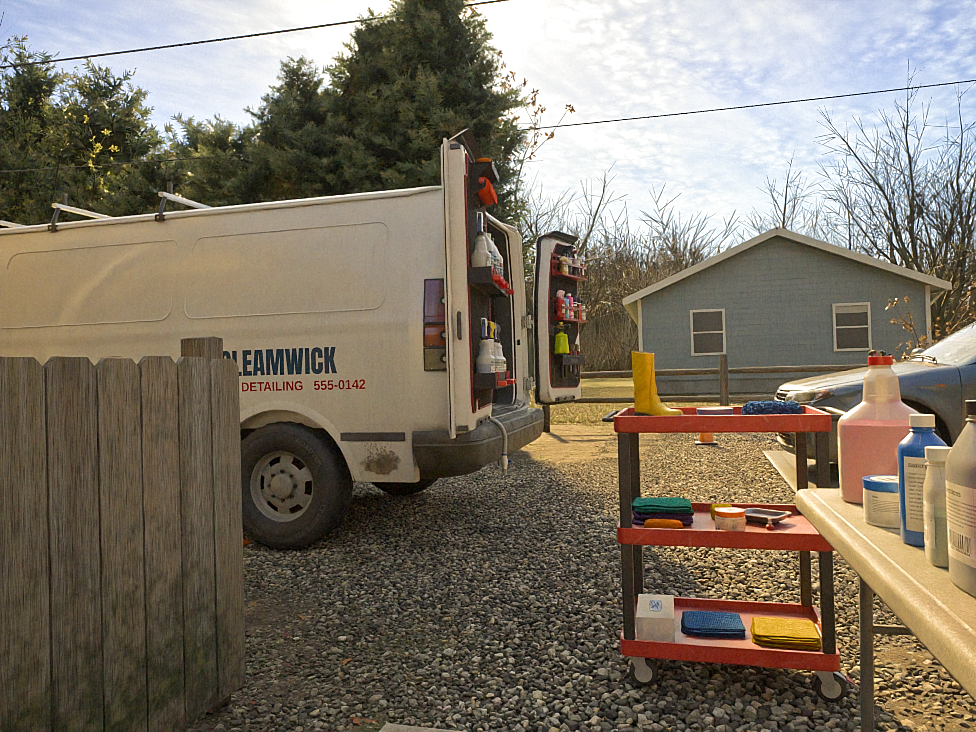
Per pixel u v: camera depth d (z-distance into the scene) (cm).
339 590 343.7
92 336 457.1
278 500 424.8
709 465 722.3
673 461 759.4
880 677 235.5
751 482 614.9
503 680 240.0
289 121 923.1
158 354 443.3
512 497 574.6
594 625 287.6
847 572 349.3
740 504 261.0
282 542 419.1
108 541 176.1
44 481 159.3
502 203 845.0
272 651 270.4
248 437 426.9
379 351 404.7
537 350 564.9
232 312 432.4
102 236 474.7
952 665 72.4
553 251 578.6
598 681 236.9
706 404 1700.0
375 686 239.7
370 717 217.1
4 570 149.5
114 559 177.8
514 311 564.4
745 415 218.4
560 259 580.0
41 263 480.9
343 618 304.7
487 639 278.3
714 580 344.1
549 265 572.5
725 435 1006.0
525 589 338.0
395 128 869.8
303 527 415.3
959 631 74.8
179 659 198.9
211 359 225.2
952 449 90.0
